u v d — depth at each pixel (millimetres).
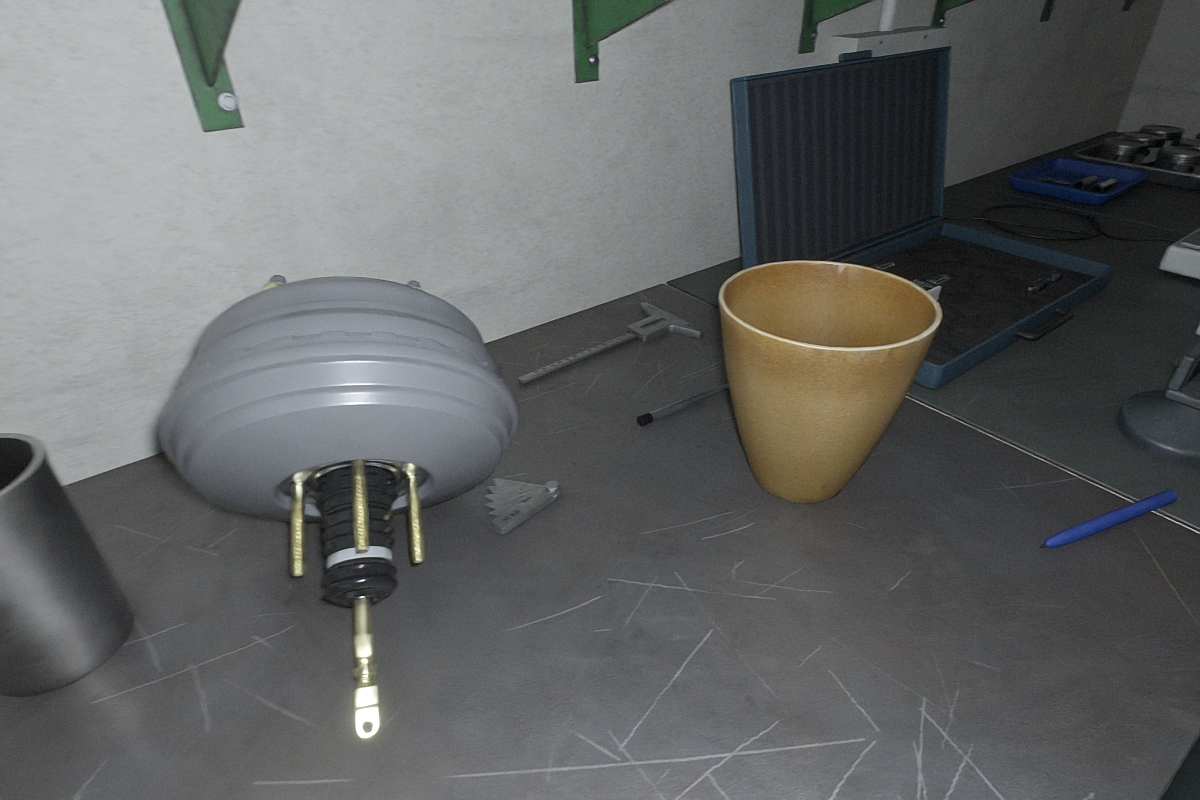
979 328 753
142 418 585
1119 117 1596
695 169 851
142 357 565
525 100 674
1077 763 359
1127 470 559
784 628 434
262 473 394
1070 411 632
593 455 589
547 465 579
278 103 547
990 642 422
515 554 493
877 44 893
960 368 677
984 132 1246
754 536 503
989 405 643
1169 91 1520
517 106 672
